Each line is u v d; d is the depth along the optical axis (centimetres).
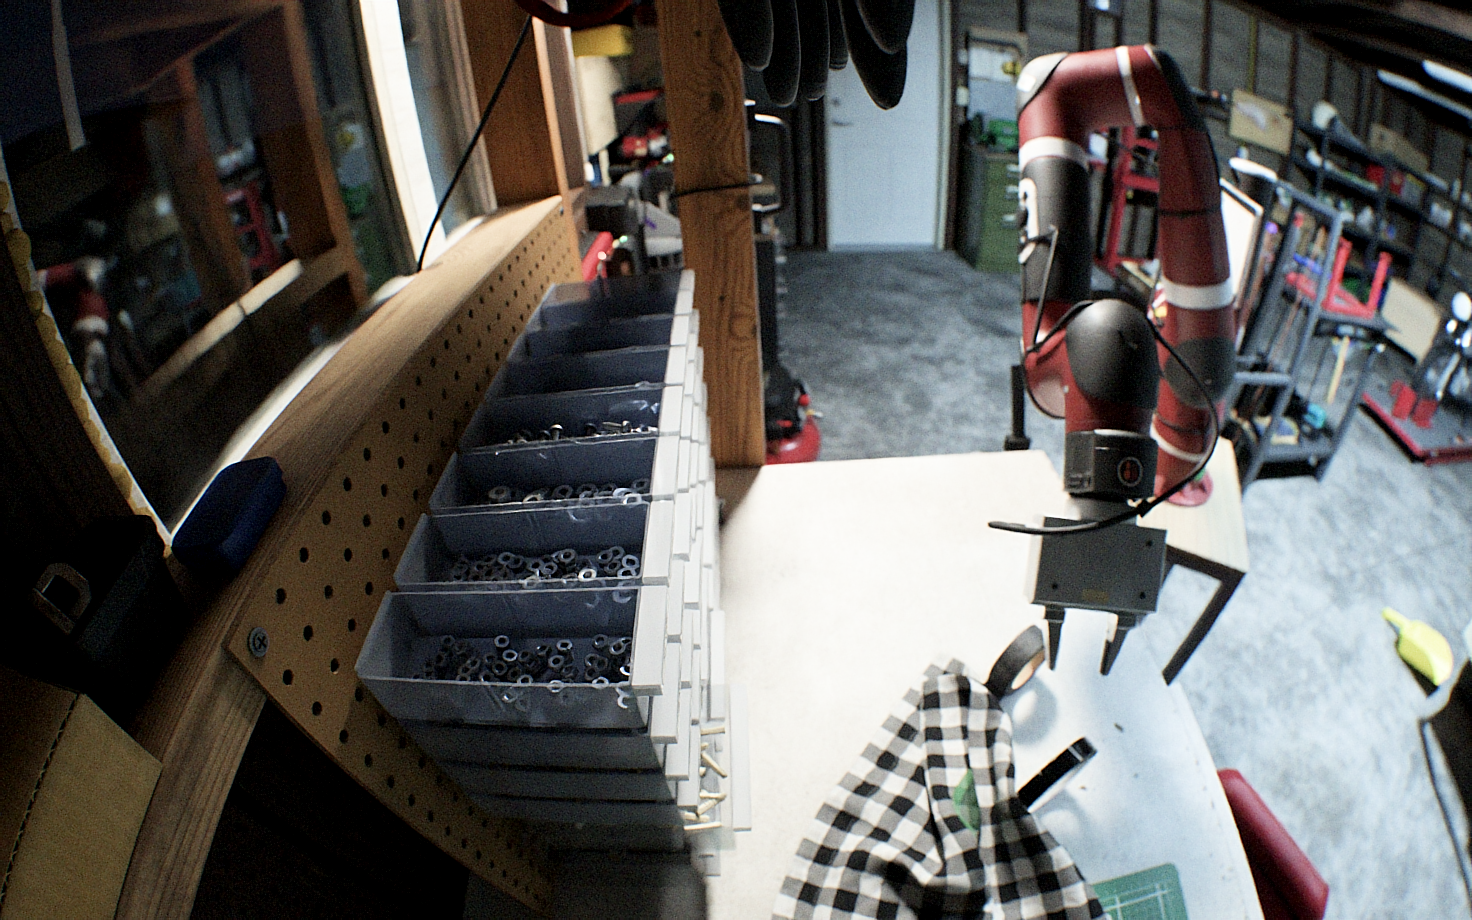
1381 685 118.8
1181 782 48.2
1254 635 150.8
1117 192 358.7
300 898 28.8
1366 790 95.6
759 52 16.3
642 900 47.9
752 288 76.9
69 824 8.5
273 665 20.6
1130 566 45.1
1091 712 57.3
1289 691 131.5
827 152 387.6
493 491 37.7
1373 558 160.2
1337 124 274.8
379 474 30.7
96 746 10.8
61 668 12.1
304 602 23.3
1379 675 121.9
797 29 16.7
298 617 22.7
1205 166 50.6
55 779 8.6
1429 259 304.0
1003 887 44.3
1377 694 117.1
